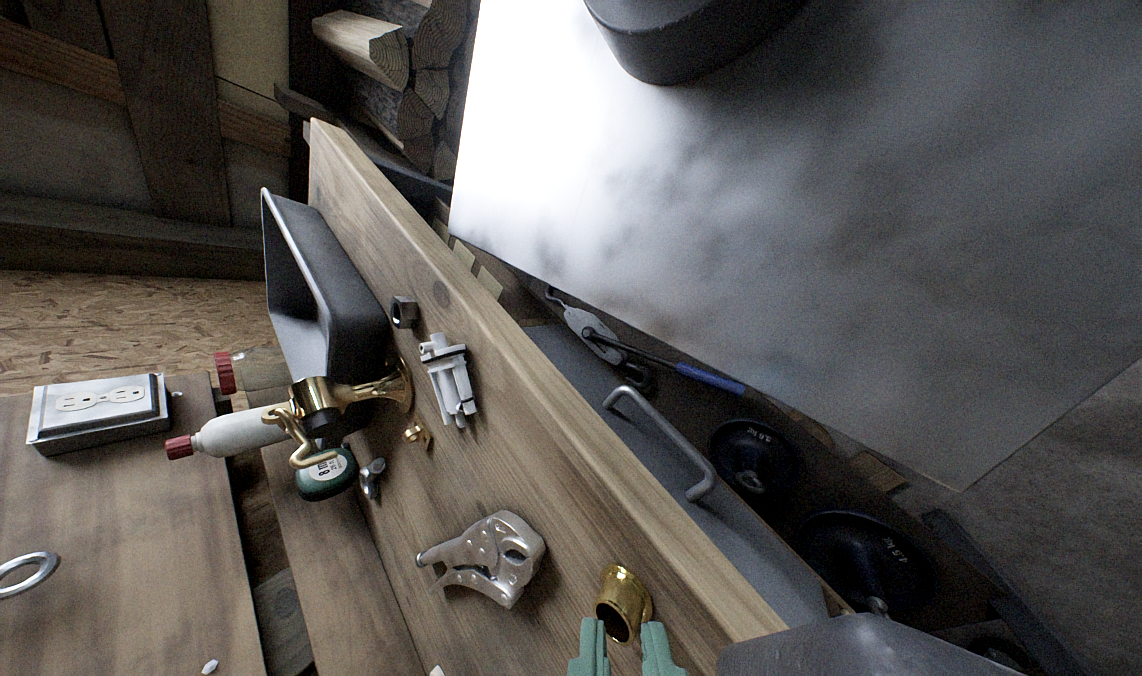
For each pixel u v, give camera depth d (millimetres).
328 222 410
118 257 706
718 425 633
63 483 363
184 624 332
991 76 114
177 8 601
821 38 141
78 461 382
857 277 144
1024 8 107
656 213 200
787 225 158
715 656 134
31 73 553
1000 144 114
